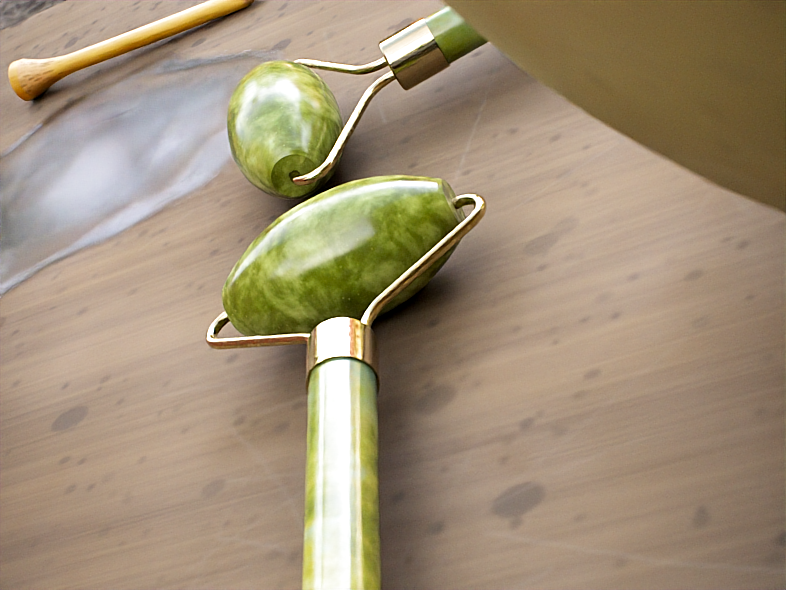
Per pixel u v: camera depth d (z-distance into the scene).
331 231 0.271
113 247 0.364
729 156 0.113
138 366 0.317
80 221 0.385
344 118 0.354
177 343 0.316
